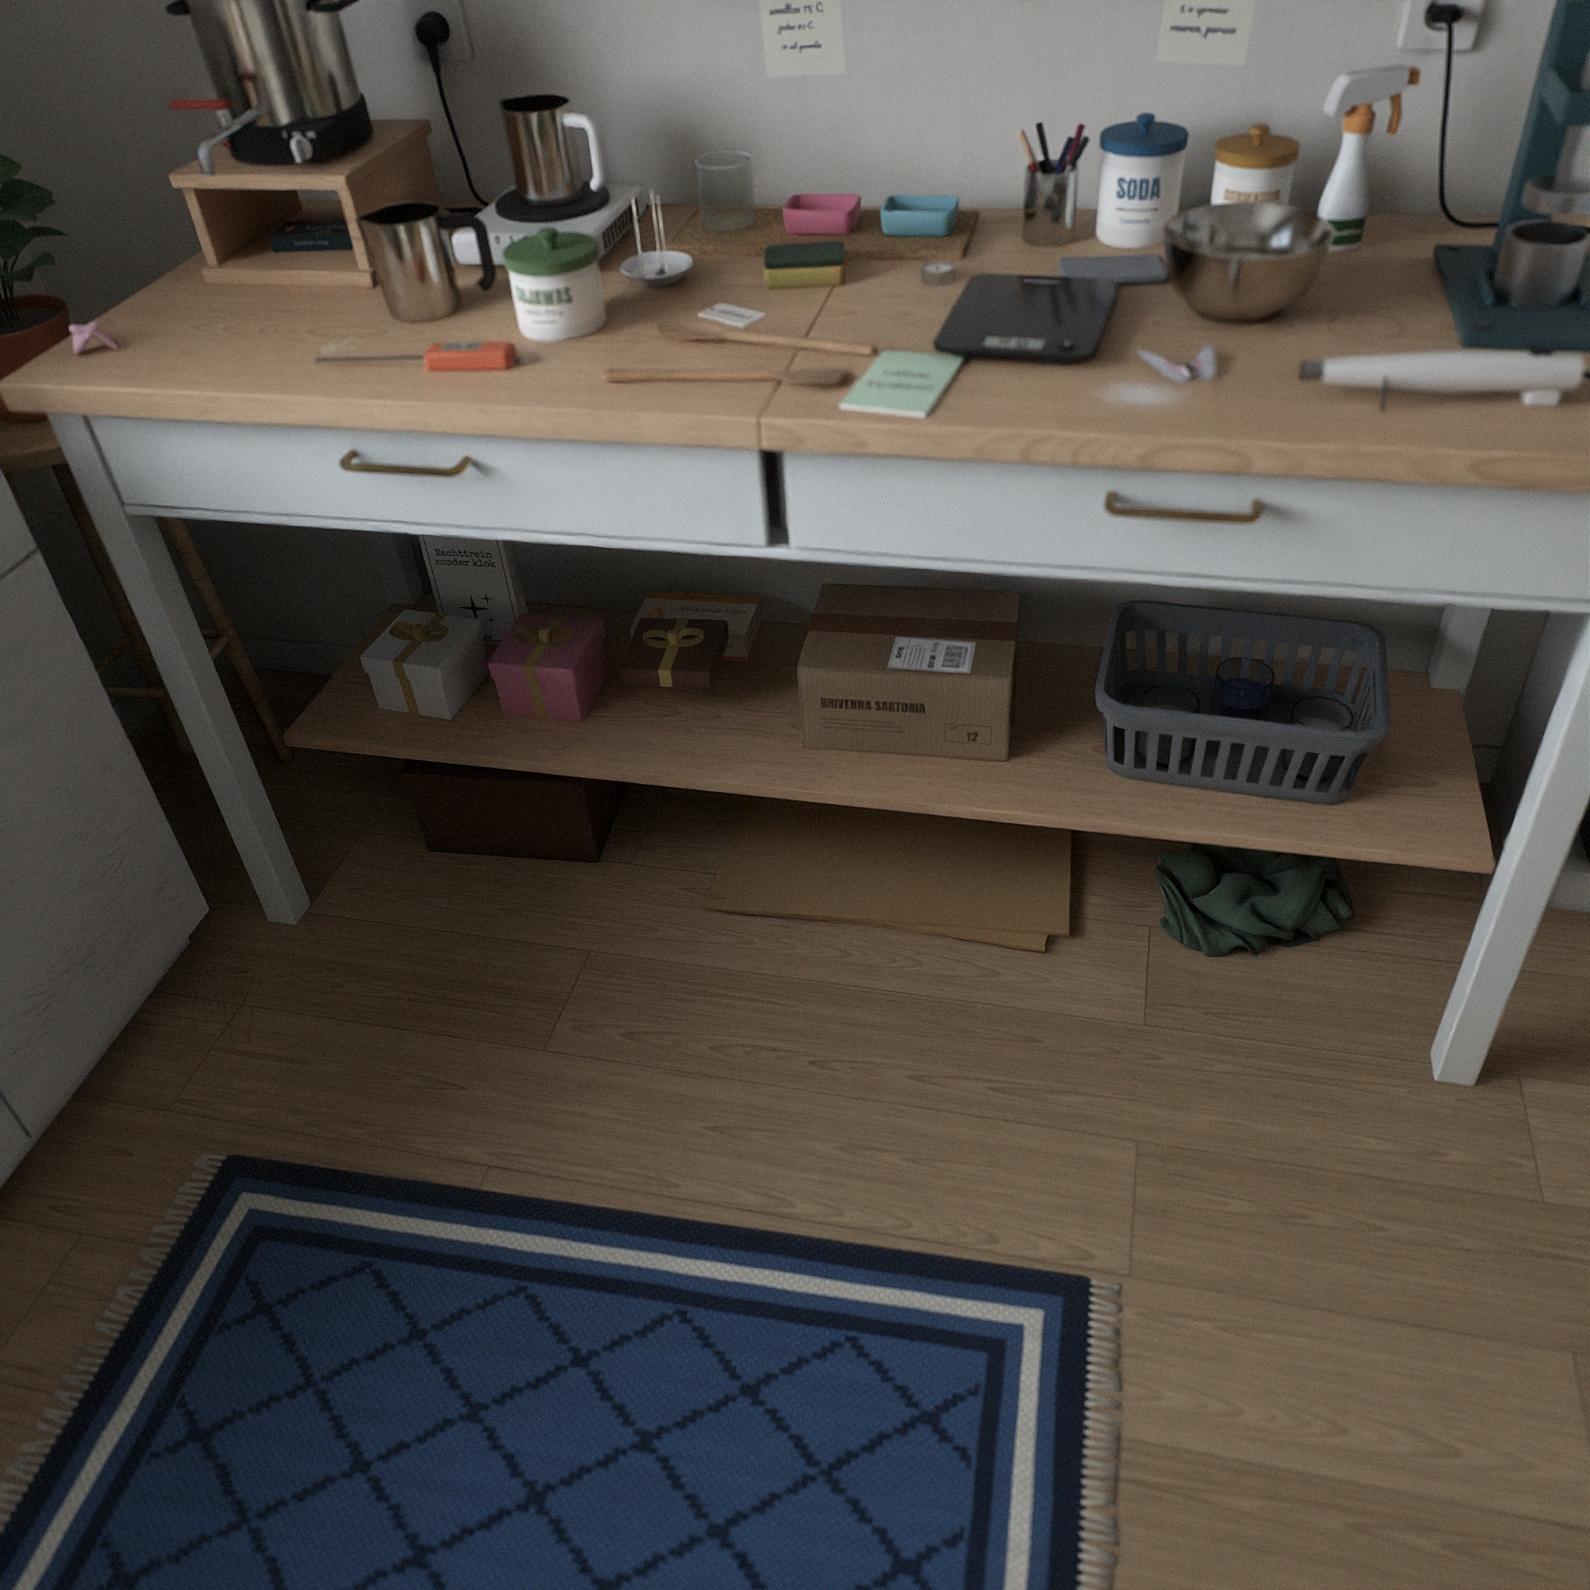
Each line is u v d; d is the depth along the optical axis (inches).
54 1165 72.46
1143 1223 66.05
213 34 63.41
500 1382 61.71
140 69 78.60
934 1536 55.67
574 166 68.94
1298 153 62.95
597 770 80.01
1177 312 60.03
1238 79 66.45
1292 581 55.48
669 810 91.32
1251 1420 58.65
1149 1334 61.82
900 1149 70.06
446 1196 69.31
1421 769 75.57
